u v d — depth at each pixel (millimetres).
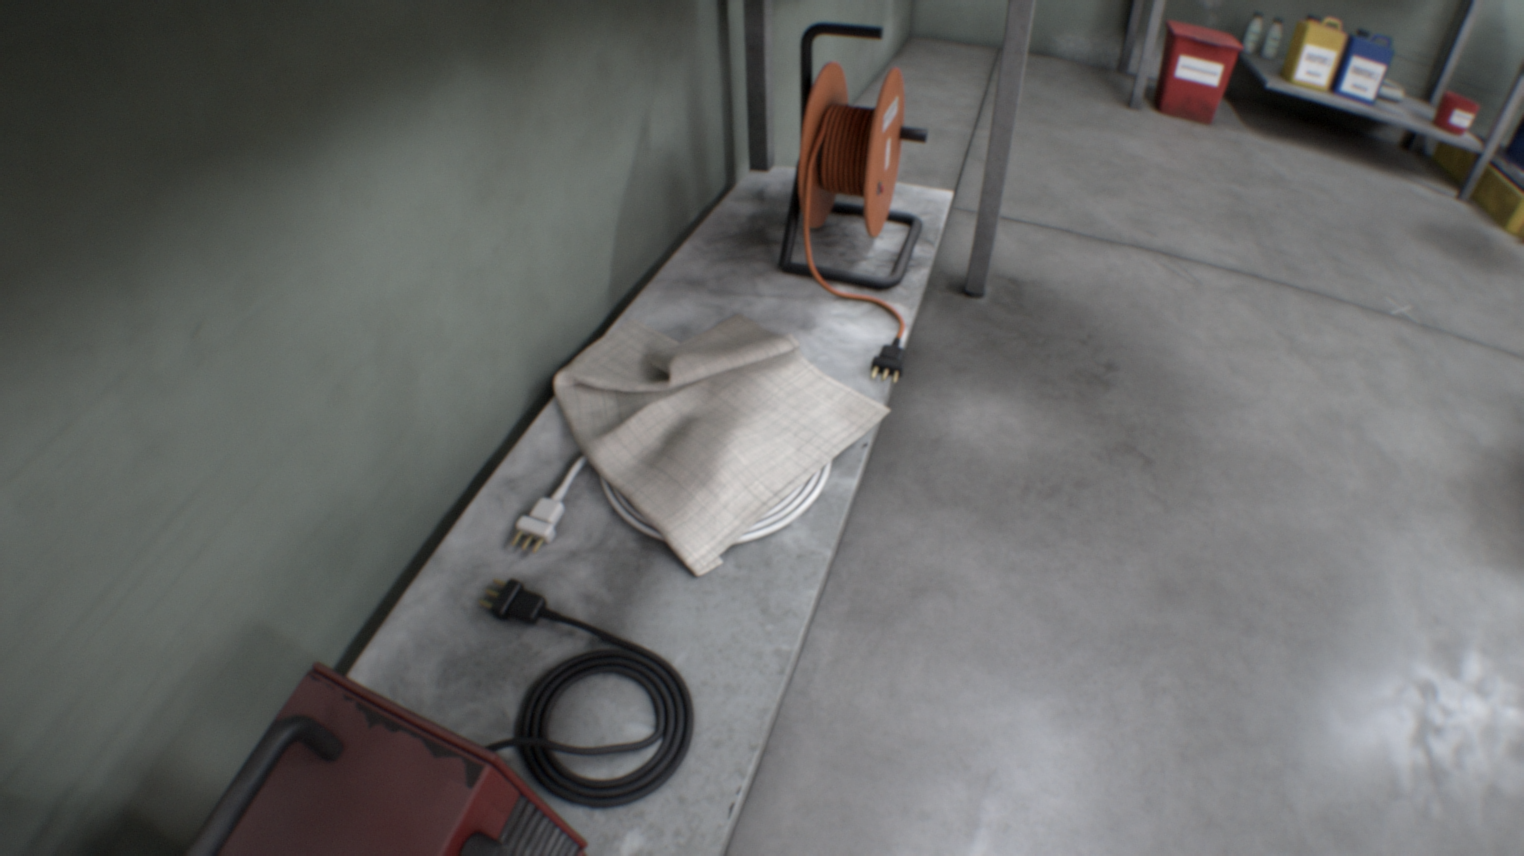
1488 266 1589
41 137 276
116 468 371
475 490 799
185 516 432
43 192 286
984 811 682
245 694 506
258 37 391
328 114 474
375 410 615
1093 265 1444
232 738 494
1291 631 809
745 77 1270
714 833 496
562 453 780
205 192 392
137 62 316
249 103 403
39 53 259
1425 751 668
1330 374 1193
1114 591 871
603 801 506
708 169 1223
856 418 813
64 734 344
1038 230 1548
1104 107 2245
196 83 359
